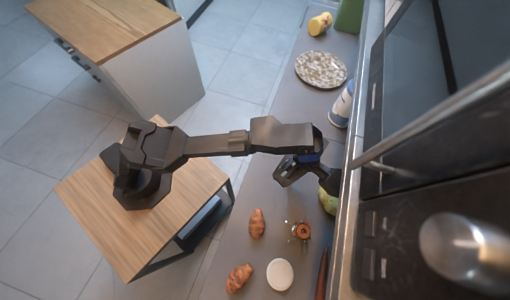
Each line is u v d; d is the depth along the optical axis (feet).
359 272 0.699
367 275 0.636
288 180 1.278
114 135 5.368
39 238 4.145
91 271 3.948
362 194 0.851
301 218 1.888
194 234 3.952
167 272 4.030
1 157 4.873
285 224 1.853
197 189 2.286
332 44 3.170
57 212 4.397
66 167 4.873
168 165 1.139
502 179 0.376
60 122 5.434
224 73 6.740
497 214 0.366
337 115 2.261
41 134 5.230
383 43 1.181
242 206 1.901
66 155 5.014
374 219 0.702
